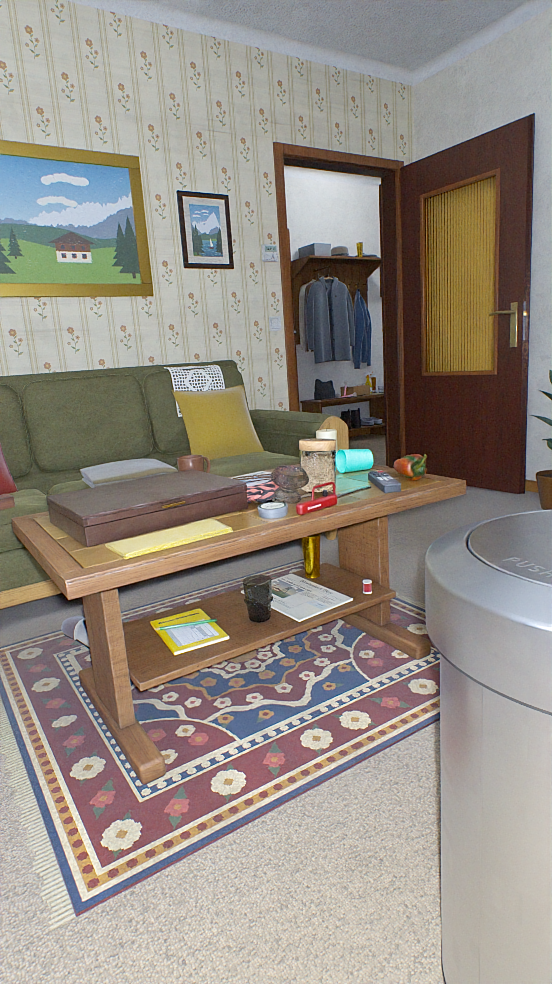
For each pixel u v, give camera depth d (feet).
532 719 1.936
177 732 4.767
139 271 9.744
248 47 10.215
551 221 10.306
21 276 8.810
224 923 3.146
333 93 11.260
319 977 2.840
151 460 8.570
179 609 5.629
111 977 2.909
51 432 8.623
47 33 8.551
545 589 1.901
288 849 3.588
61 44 8.669
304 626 5.136
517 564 2.115
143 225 9.643
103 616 4.396
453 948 2.566
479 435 11.754
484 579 2.060
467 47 11.039
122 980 2.891
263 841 3.661
